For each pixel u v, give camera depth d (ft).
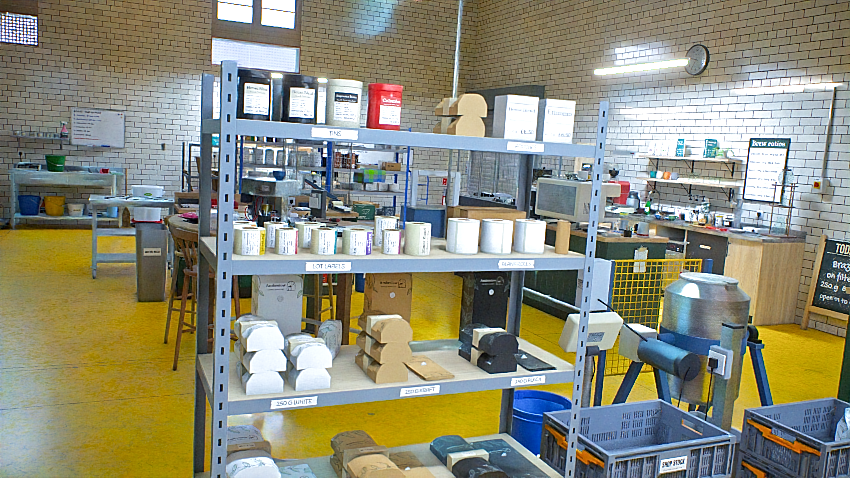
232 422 12.966
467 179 46.397
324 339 7.170
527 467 7.991
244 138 30.151
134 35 37.719
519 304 8.742
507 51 42.408
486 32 44.796
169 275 25.967
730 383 9.616
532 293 23.778
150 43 38.095
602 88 34.190
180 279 21.962
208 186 7.068
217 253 5.809
